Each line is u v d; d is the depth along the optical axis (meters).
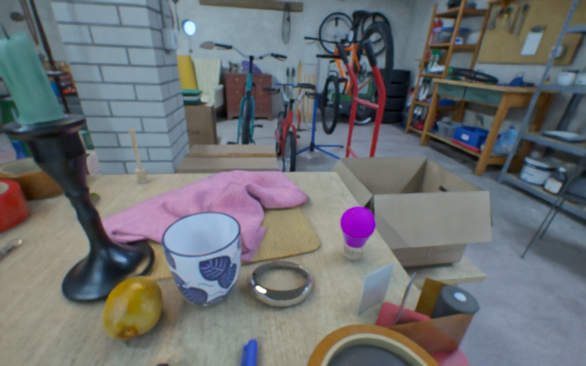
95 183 0.522
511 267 1.522
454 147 3.720
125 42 1.125
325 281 0.316
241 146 1.291
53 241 0.360
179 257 0.229
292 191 0.464
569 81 2.075
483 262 1.551
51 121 0.228
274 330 0.256
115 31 1.104
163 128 1.299
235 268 0.266
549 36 2.514
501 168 3.020
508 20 2.918
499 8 3.022
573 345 1.104
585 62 2.272
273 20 4.523
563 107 2.441
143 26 1.111
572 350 1.084
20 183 0.435
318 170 2.735
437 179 1.074
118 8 1.074
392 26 4.802
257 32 4.570
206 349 0.237
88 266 0.288
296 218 0.431
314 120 2.826
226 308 0.276
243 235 0.341
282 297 0.275
